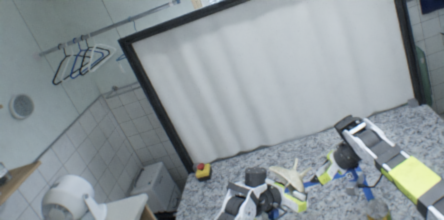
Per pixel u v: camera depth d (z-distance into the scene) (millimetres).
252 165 1452
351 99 1465
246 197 740
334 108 1468
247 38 1387
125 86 2291
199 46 1401
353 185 735
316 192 1162
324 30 1369
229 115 1512
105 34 2173
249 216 677
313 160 1336
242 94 1481
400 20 1293
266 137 1537
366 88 1458
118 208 1457
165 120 1457
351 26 1368
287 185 846
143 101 2335
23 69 1686
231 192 729
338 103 1460
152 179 2194
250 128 1543
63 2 2102
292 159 1392
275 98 1481
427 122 1290
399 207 974
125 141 2401
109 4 2108
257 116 1499
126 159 2329
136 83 2283
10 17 1715
